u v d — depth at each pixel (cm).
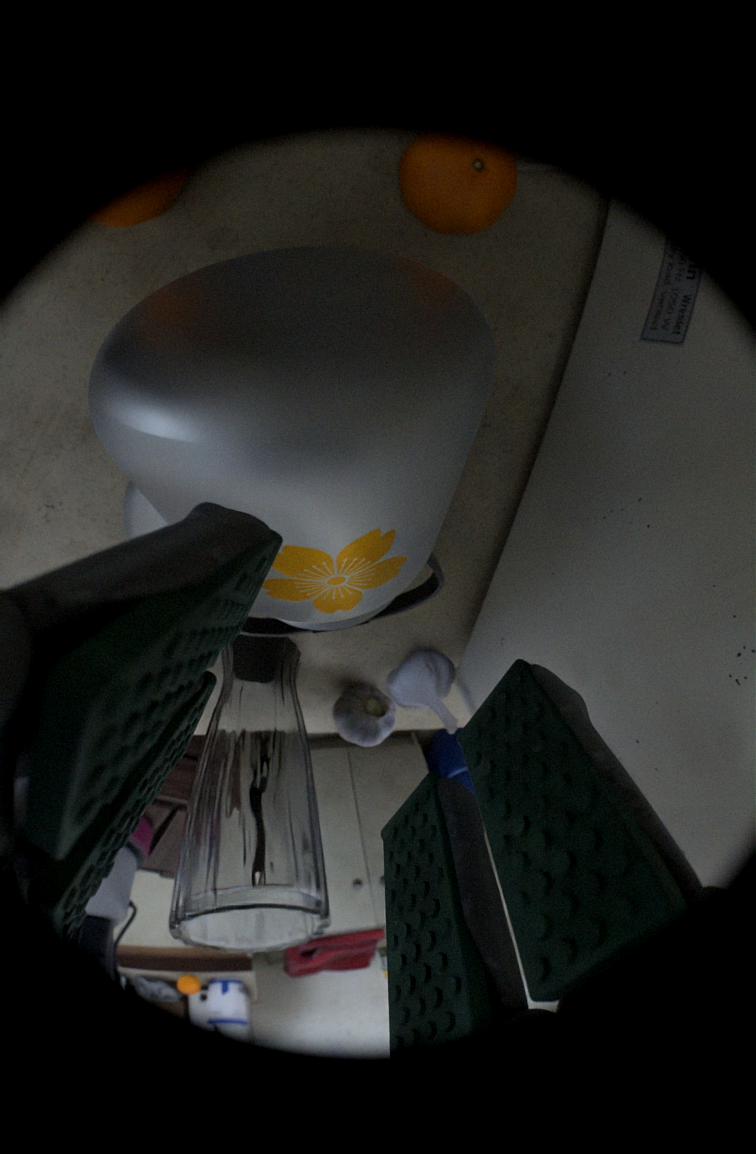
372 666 37.5
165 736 5.7
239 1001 88.4
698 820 14.4
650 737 17.3
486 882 6.1
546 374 25.8
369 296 11.9
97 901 41.9
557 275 22.5
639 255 17.5
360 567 15.0
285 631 31.6
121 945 90.2
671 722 16.3
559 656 23.9
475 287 22.3
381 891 128.1
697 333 15.0
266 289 12.5
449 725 33.1
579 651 22.3
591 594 21.6
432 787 7.7
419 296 12.0
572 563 23.2
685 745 15.5
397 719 42.3
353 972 132.4
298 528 12.0
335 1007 121.1
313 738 181.9
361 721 34.5
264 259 14.2
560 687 6.4
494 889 6.1
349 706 34.9
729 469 14.2
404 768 171.7
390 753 177.1
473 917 5.4
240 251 19.5
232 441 9.8
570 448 23.6
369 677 38.2
